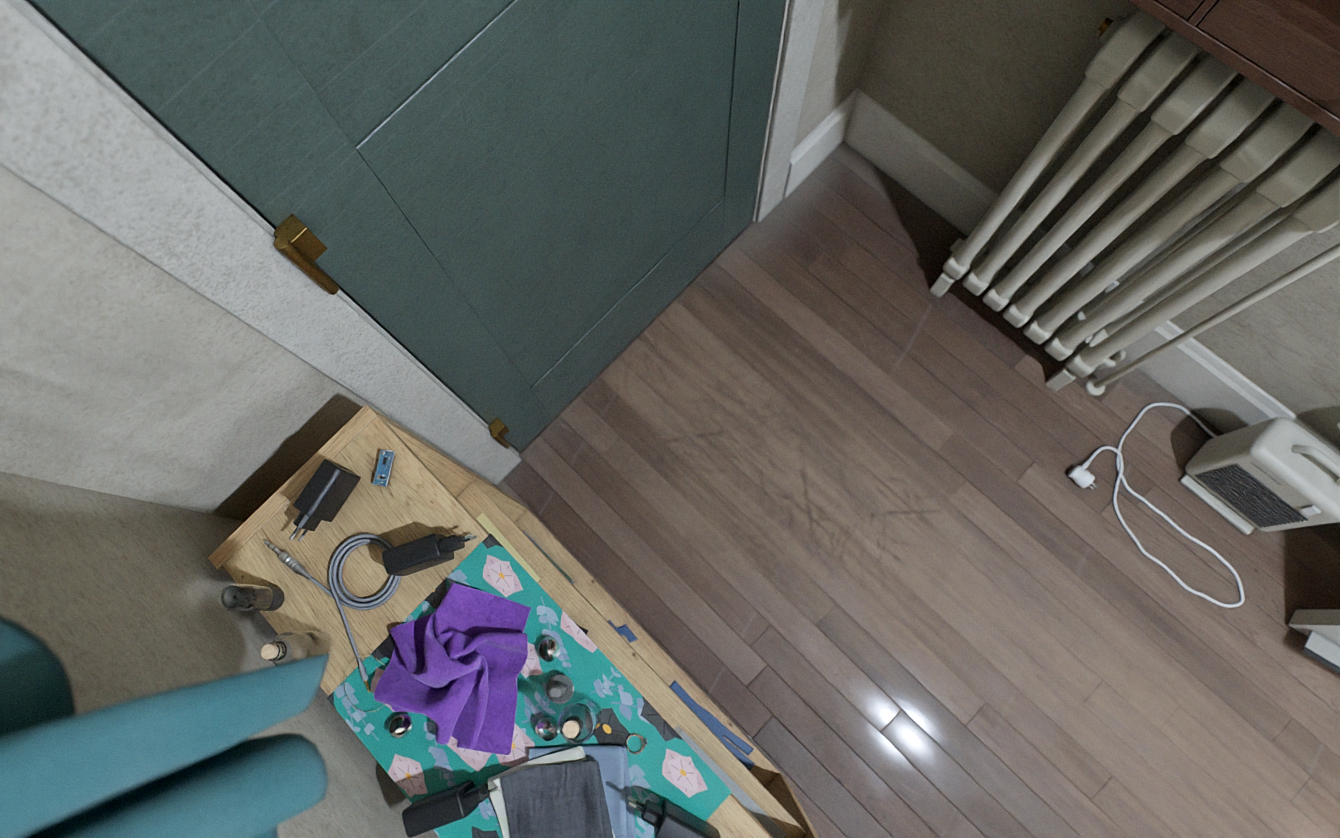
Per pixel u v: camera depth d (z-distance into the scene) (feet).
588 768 2.489
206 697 1.333
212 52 1.913
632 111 3.630
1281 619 5.161
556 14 2.747
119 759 1.150
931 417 5.704
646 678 3.910
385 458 2.831
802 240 6.121
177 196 2.069
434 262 3.274
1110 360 5.293
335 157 2.451
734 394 5.902
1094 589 5.328
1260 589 5.215
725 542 5.659
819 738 5.298
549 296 4.388
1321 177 3.184
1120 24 3.458
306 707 1.705
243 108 2.086
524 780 2.506
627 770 2.530
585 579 5.406
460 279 3.549
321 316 2.885
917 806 5.142
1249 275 4.406
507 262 3.760
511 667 2.613
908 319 5.892
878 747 5.247
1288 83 2.658
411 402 3.914
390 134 2.558
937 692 5.284
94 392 2.390
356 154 2.509
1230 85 3.332
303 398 3.254
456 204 3.101
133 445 2.687
